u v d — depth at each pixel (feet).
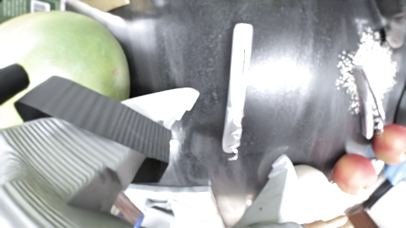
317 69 0.290
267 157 0.436
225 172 0.482
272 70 0.312
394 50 0.181
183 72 0.337
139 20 0.275
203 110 0.380
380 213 0.418
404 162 0.256
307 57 0.281
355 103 0.309
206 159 0.460
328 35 0.240
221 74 0.331
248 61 0.273
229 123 0.353
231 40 0.290
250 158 0.443
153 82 0.355
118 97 0.199
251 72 0.321
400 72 0.203
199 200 0.509
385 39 0.180
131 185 0.585
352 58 0.250
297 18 0.239
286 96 0.337
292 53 0.284
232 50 0.296
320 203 0.294
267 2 0.234
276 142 0.406
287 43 0.275
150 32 0.291
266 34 0.273
